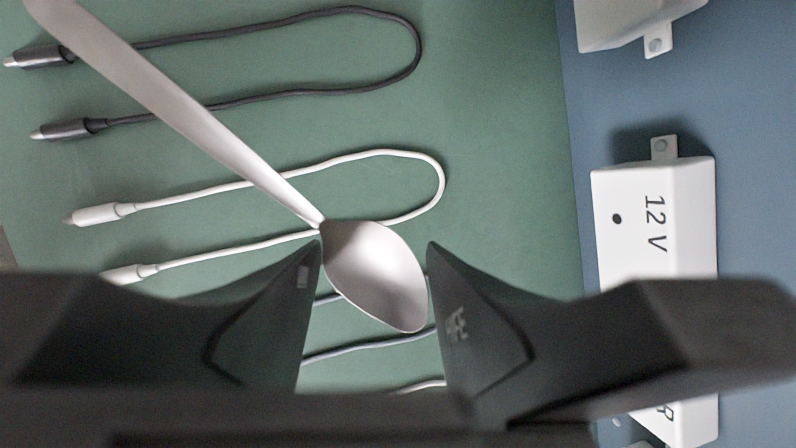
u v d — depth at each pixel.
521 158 0.240
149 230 0.204
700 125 0.155
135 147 0.196
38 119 0.185
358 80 0.213
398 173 0.226
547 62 0.233
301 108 0.209
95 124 0.183
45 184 0.190
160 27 0.189
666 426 0.180
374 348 0.242
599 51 0.201
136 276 0.197
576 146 0.238
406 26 0.211
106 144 0.193
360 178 0.222
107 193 0.197
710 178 0.152
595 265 0.247
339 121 0.214
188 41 0.193
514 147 0.238
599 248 0.201
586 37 0.174
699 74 0.151
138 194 0.200
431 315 0.246
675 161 0.155
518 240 0.250
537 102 0.236
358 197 0.224
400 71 0.216
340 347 0.237
